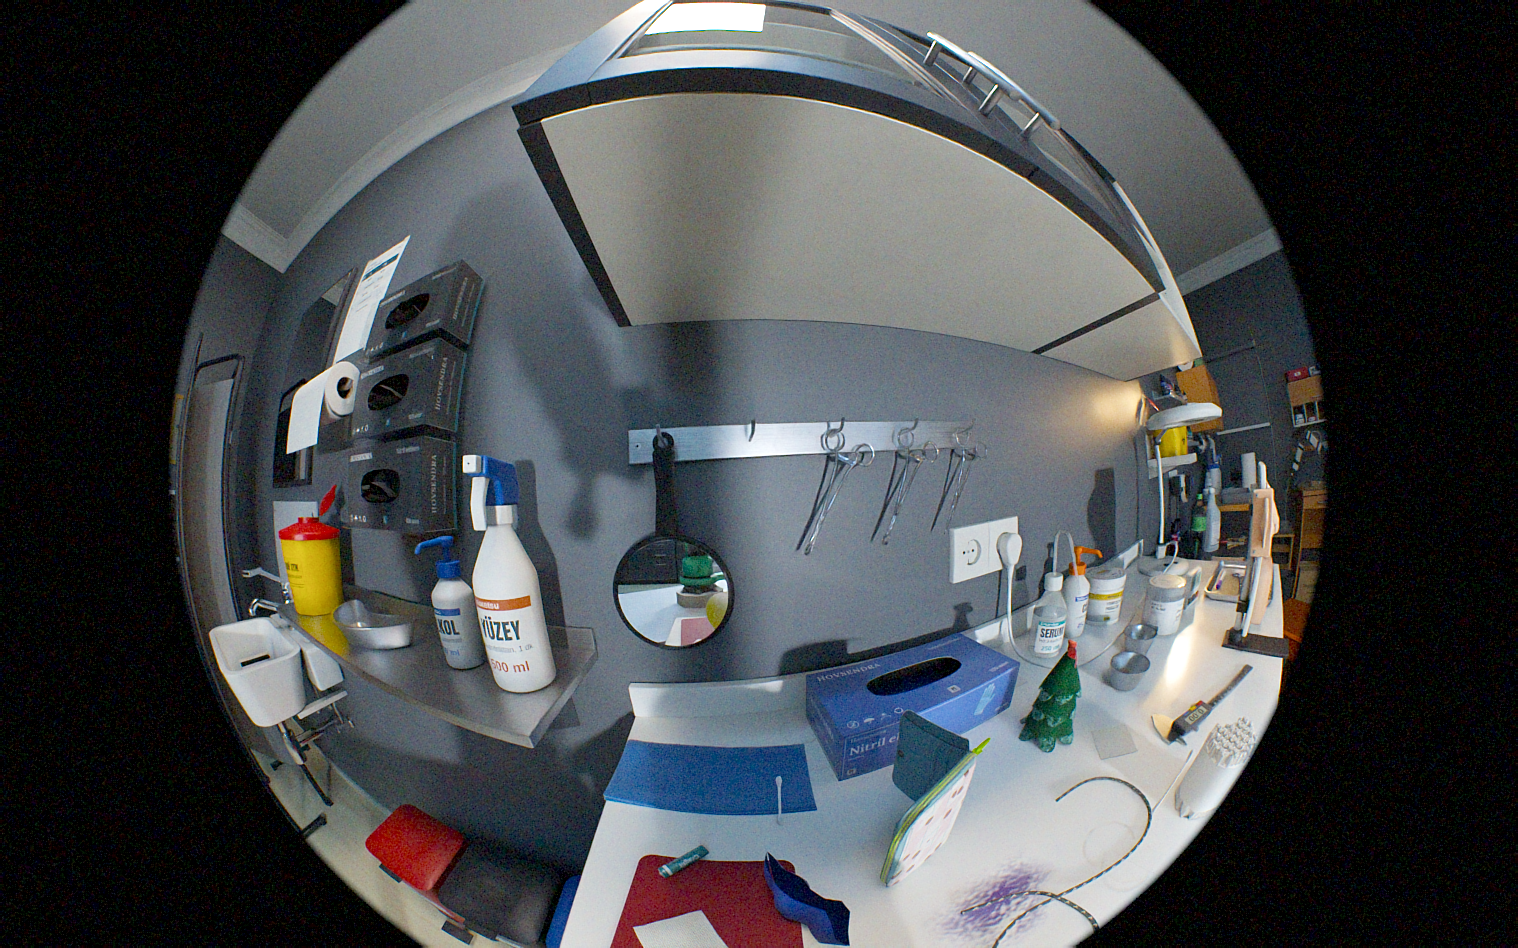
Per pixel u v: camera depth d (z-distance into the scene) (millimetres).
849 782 210
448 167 379
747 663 371
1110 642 238
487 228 380
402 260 355
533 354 375
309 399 204
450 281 295
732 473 388
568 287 387
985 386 437
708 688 348
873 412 412
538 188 395
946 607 402
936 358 430
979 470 423
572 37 293
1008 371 446
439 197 372
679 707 342
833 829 154
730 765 249
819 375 408
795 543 389
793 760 250
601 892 77
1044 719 173
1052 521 435
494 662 222
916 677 340
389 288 348
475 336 367
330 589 215
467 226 376
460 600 252
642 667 358
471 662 242
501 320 373
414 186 364
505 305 376
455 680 208
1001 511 423
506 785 302
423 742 282
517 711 195
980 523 409
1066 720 155
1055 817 72
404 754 261
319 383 210
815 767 240
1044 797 99
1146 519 492
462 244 373
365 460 262
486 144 394
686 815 179
